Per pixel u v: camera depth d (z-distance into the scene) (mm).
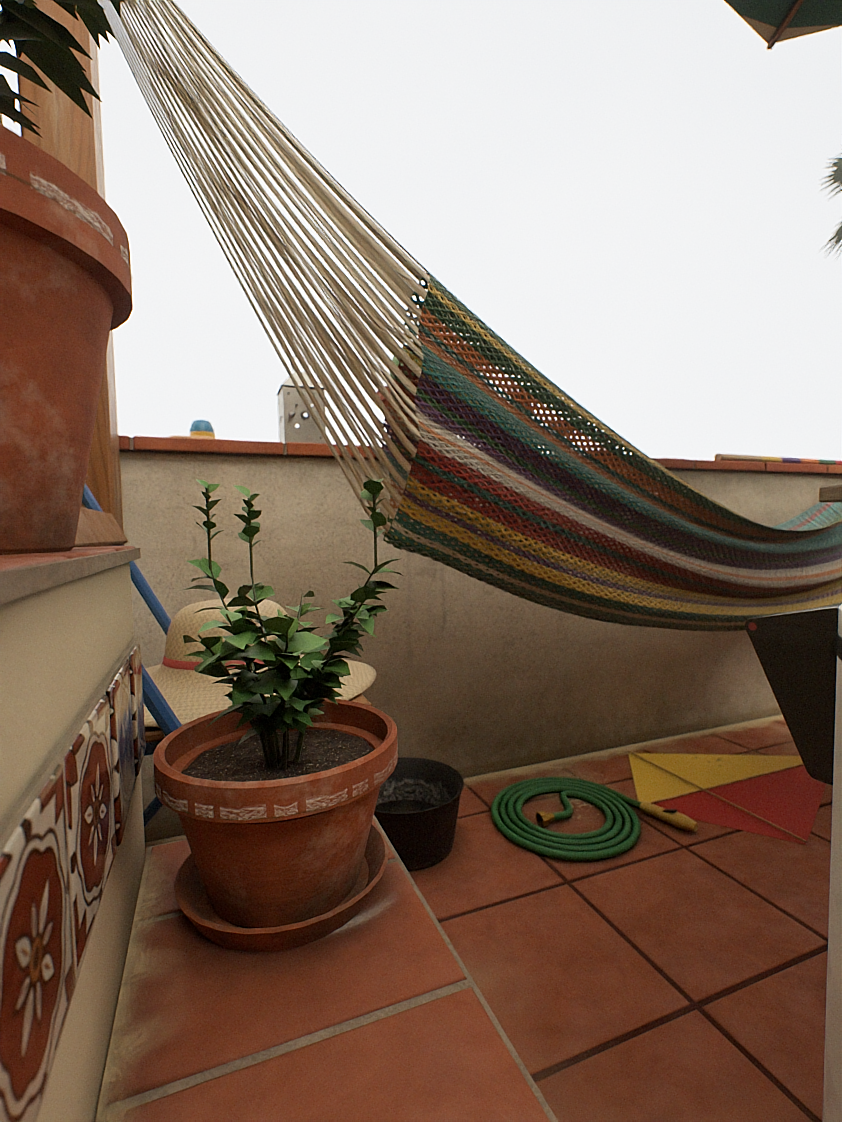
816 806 1297
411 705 1415
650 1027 735
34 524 306
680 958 849
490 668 1495
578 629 1597
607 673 1644
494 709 1507
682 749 1648
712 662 1802
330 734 540
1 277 268
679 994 783
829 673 513
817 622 519
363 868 493
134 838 472
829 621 510
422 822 1056
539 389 942
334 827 412
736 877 1042
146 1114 292
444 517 885
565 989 795
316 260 815
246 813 374
